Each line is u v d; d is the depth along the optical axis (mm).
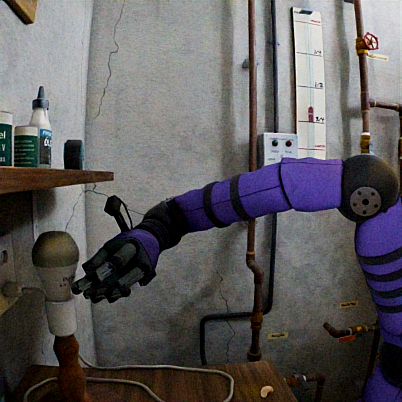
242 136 1067
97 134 1001
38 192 613
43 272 335
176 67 1014
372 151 1043
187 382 500
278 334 1160
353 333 1093
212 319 1117
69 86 794
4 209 461
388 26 1103
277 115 1051
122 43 980
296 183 426
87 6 882
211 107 1043
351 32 1084
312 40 1052
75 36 799
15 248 499
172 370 535
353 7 1075
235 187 481
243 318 1133
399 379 471
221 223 513
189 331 1110
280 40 1051
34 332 552
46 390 440
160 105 1020
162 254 1069
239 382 500
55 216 722
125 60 988
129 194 1035
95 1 949
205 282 1099
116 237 454
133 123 1014
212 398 457
